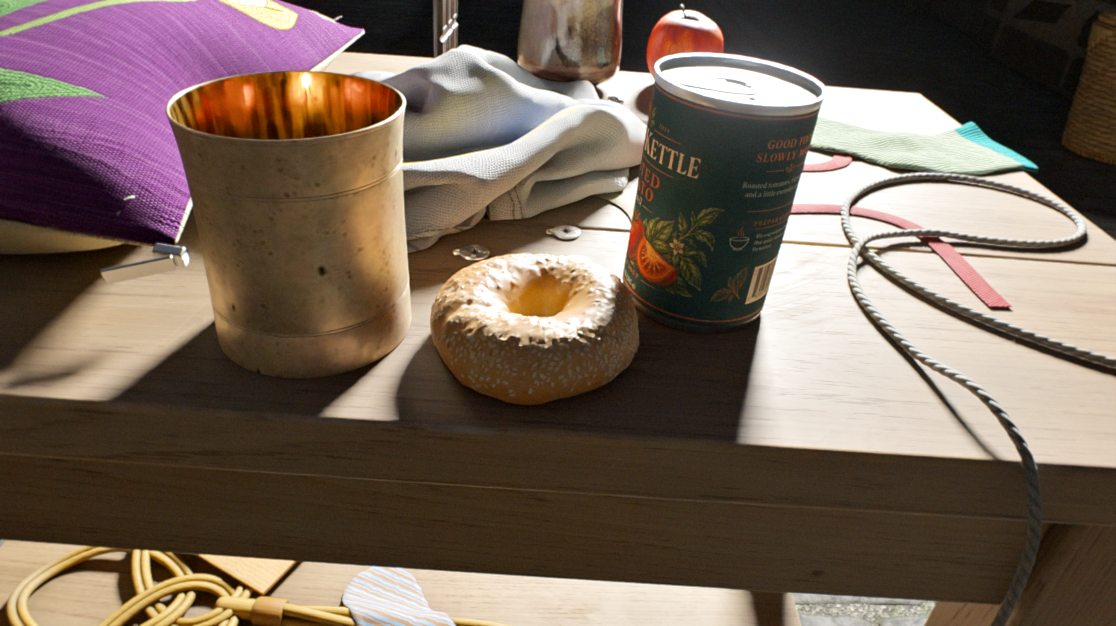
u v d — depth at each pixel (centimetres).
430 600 76.8
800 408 28.1
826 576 36.7
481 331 26.7
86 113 31.9
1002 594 37.1
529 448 26.4
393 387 27.7
